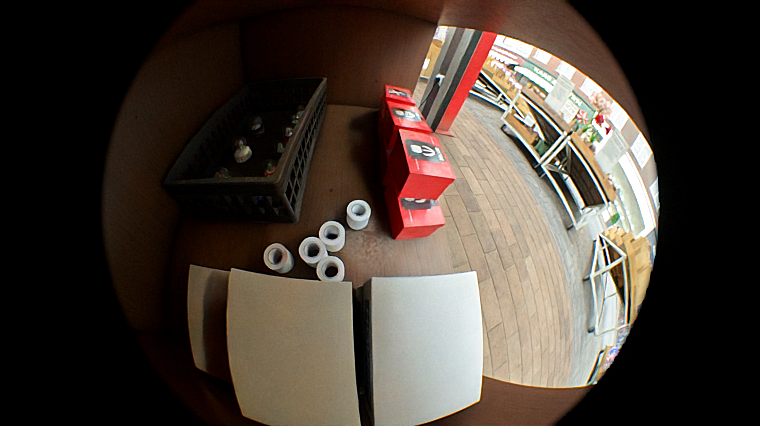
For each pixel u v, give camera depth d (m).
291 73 0.543
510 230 0.732
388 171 0.458
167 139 0.176
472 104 1.887
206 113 0.327
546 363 0.306
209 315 0.155
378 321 0.168
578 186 1.523
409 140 0.369
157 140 0.135
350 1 0.252
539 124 1.599
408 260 0.402
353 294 0.334
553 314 0.488
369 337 0.170
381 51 0.516
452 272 0.405
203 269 0.194
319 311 0.161
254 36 0.314
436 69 0.776
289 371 0.110
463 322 0.180
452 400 0.108
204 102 0.293
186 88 0.176
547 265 0.667
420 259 0.409
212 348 0.120
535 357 0.348
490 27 0.162
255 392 0.073
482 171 0.943
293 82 0.526
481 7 0.094
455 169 0.874
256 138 0.510
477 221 0.707
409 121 0.424
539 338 0.410
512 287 0.556
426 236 0.445
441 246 0.441
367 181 0.507
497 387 0.127
